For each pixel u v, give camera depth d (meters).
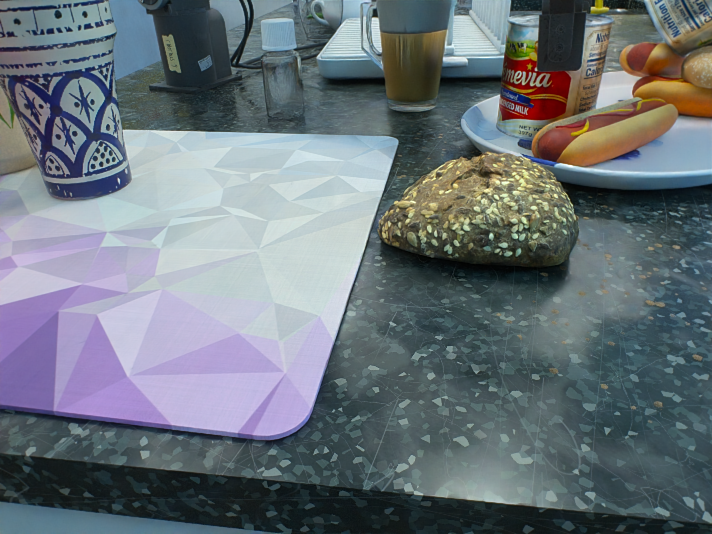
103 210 0.366
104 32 0.342
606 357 0.229
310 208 0.358
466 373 0.223
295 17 1.291
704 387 0.212
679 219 0.335
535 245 0.274
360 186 0.387
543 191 0.291
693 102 0.476
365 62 0.660
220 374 0.223
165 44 0.650
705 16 0.458
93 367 0.229
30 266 0.304
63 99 0.342
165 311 0.262
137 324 0.254
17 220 0.356
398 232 0.299
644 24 1.026
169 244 0.321
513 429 0.197
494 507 0.173
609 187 0.364
